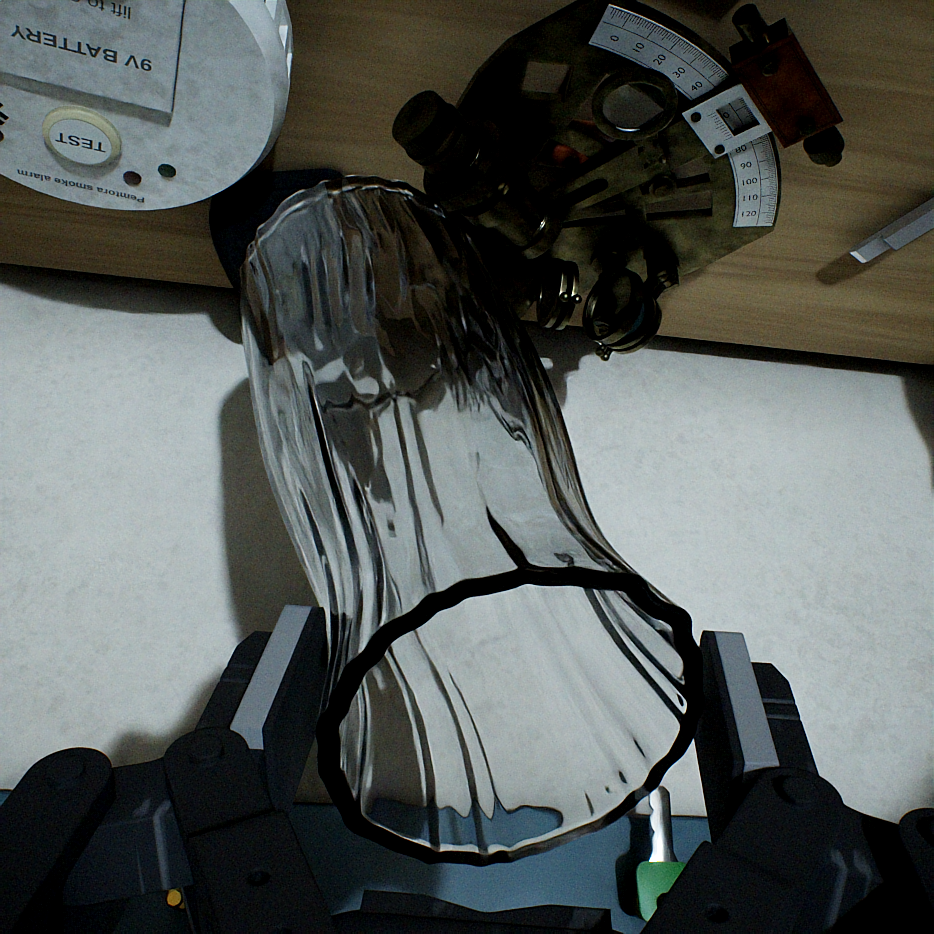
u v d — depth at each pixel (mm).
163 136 367
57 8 317
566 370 544
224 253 430
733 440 540
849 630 497
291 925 116
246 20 325
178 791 142
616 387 544
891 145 422
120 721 419
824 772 460
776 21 370
